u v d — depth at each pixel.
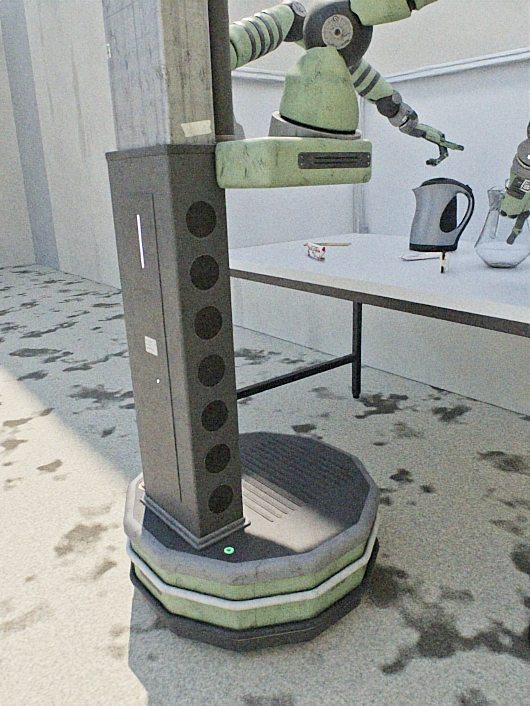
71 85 5.192
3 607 1.357
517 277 1.297
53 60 5.407
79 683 1.141
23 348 3.517
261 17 1.384
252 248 1.977
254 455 1.523
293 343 3.410
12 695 1.116
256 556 1.117
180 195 0.952
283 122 0.979
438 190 1.689
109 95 4.625
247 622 1.136
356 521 1.218
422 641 1.216
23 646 1.238
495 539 1.543
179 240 0.970
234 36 1.322
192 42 0.921
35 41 5.677
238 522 1.207
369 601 1.339
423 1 0.885
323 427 2.272
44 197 6.471
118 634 1.266
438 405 2.439
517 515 1.646
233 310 3.854
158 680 1.144
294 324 3.366
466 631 1.237
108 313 4.360
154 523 1.237
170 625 1.218
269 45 1.411
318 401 2.532
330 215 2.249
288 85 0.969
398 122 1.646
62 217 6.135
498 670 1.134
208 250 1.013
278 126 0.993
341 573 1.180
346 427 2.264
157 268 1.024
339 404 2.491
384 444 2.111
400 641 1.219
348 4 0.890
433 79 1.936
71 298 4.979
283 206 2.089
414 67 2.355
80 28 4.789
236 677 1.145
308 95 0.945
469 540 1.544
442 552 1.500
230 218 1.954
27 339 3.718
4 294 5.287
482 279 1.287
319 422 2.319
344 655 1.189
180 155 0.936
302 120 0.967
